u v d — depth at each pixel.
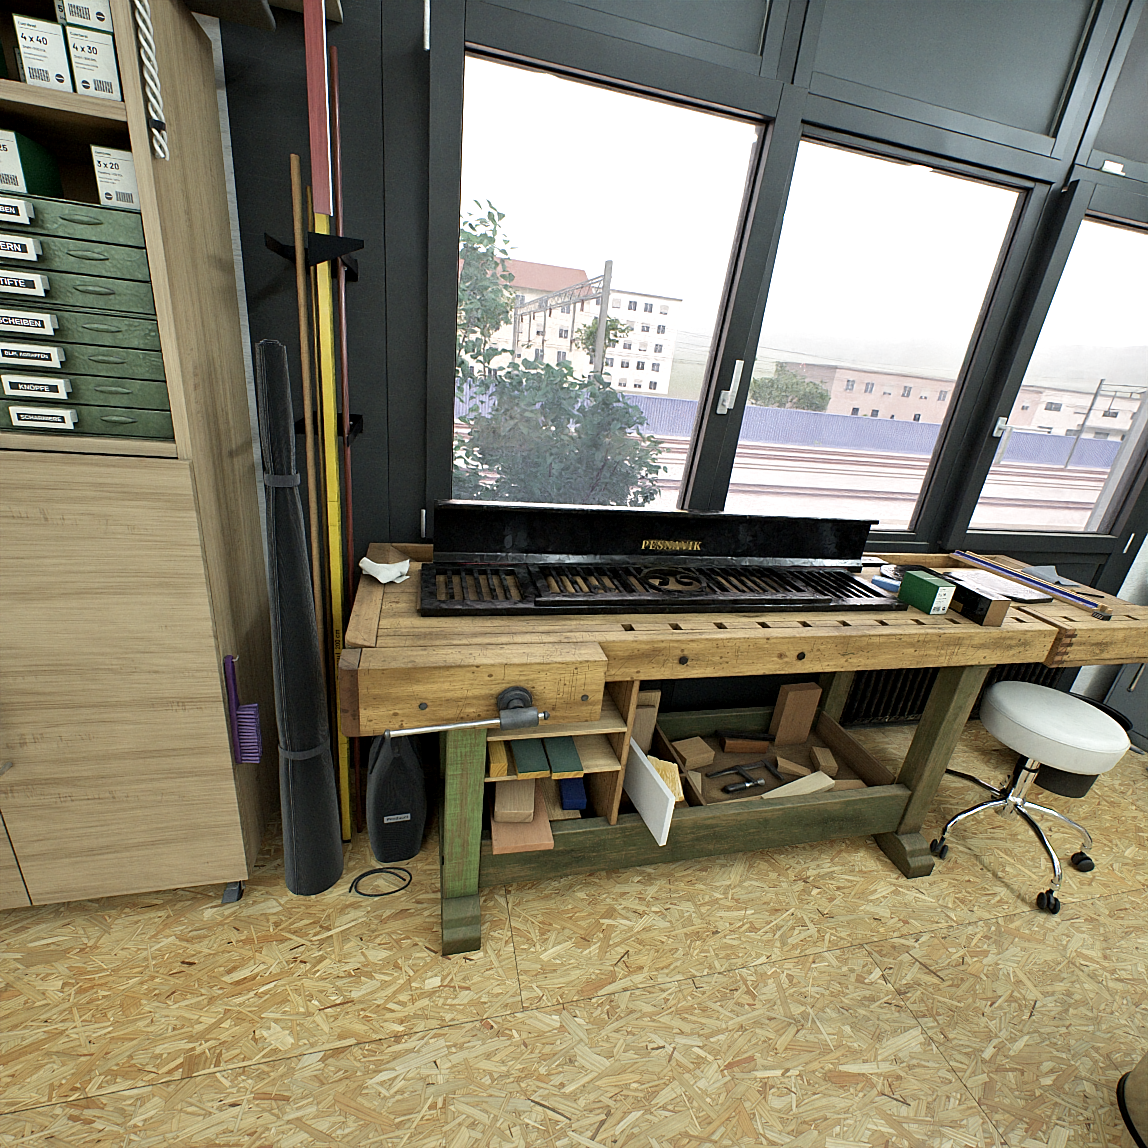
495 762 1.324
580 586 1.476
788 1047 1.288
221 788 1.318
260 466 1.544
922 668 2.282
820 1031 1.327
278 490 1.162
